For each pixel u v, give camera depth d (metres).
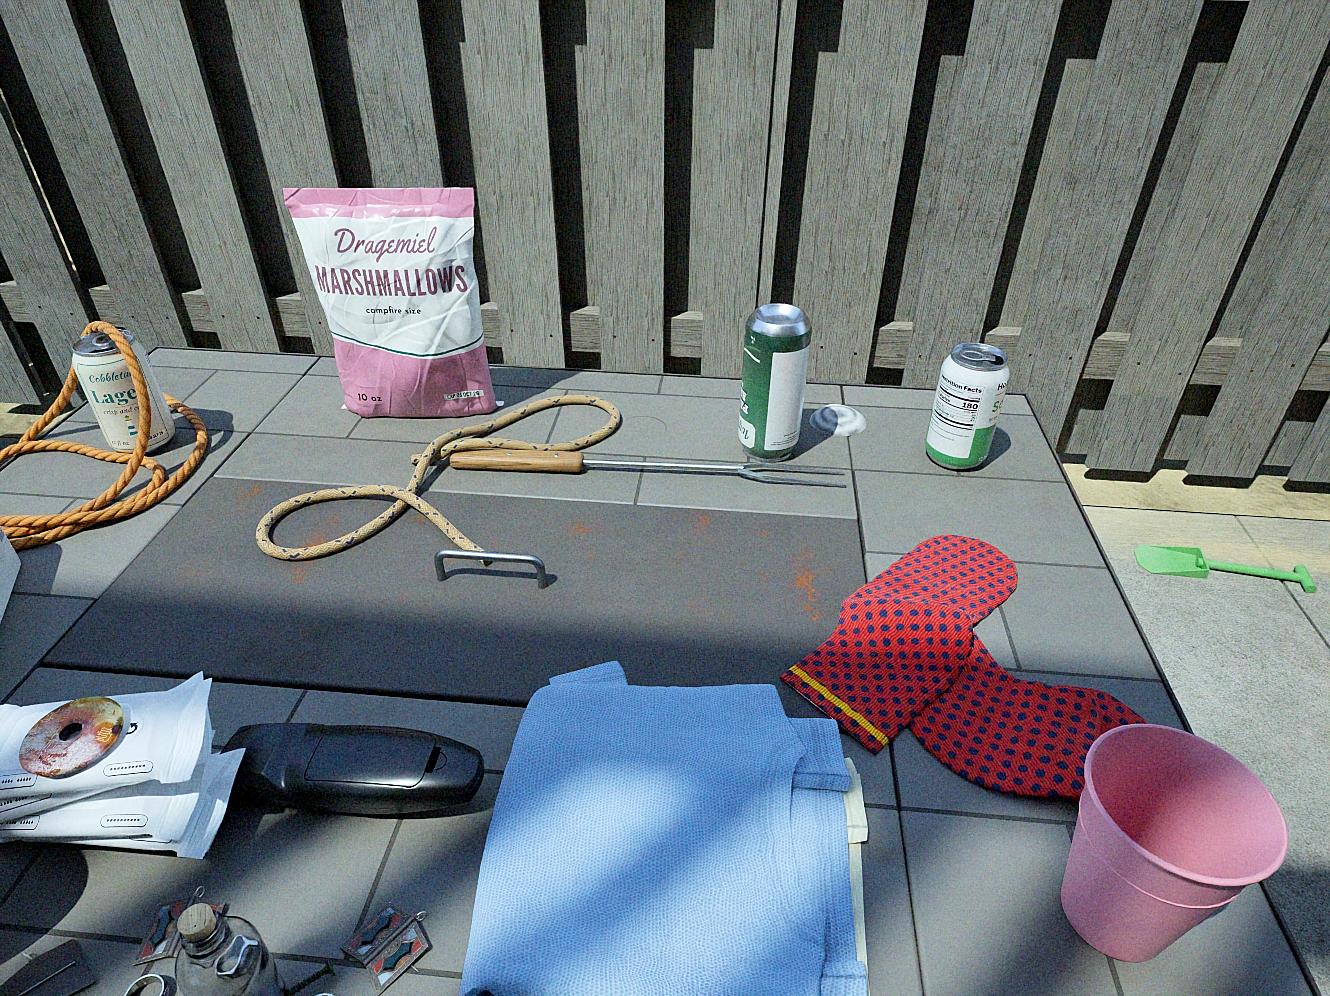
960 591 0.743
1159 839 0.515
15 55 1.682
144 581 0.748
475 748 0.612
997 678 0.663
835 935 0.502
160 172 1.794
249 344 1.953
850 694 0.648
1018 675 0.673
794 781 0.575
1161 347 1.750
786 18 1.468
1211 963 0.496
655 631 0.705
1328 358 1.748
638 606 0.728
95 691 0.651
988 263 1.682
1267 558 1.746
